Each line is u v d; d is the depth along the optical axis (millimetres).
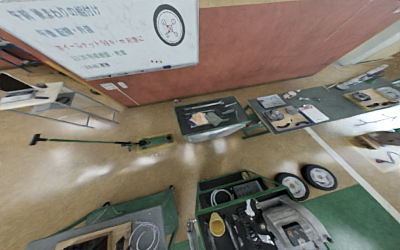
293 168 1497
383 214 1226
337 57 2062
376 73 1175
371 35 1674
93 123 1936
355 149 1629
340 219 1207
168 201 1137
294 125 1005
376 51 2462
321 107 1132
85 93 2361
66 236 749
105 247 666
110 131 1844
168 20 903
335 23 1313
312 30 1335
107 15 792
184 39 1083
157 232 755
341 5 1117
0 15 682
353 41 1715
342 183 1394
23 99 1033
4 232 1180
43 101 1031
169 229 1021
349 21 1331
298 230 482
